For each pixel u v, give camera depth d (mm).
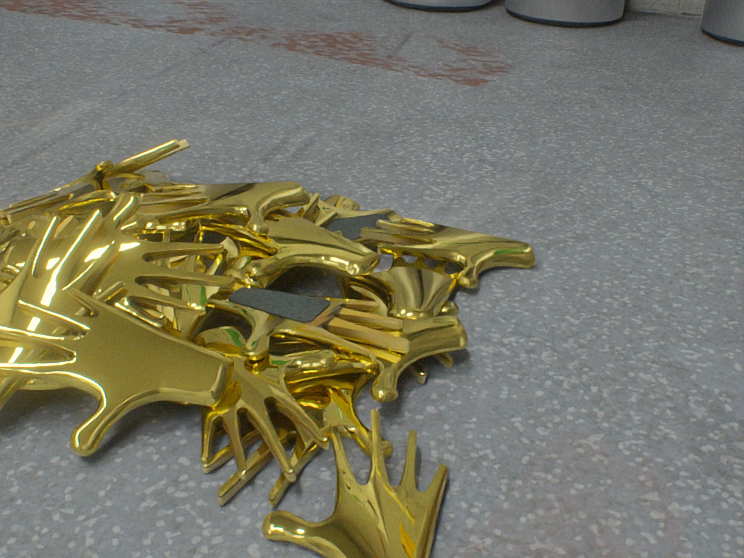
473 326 561
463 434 462
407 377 506
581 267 642
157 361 445
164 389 440
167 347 450
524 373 516
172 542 385
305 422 427
